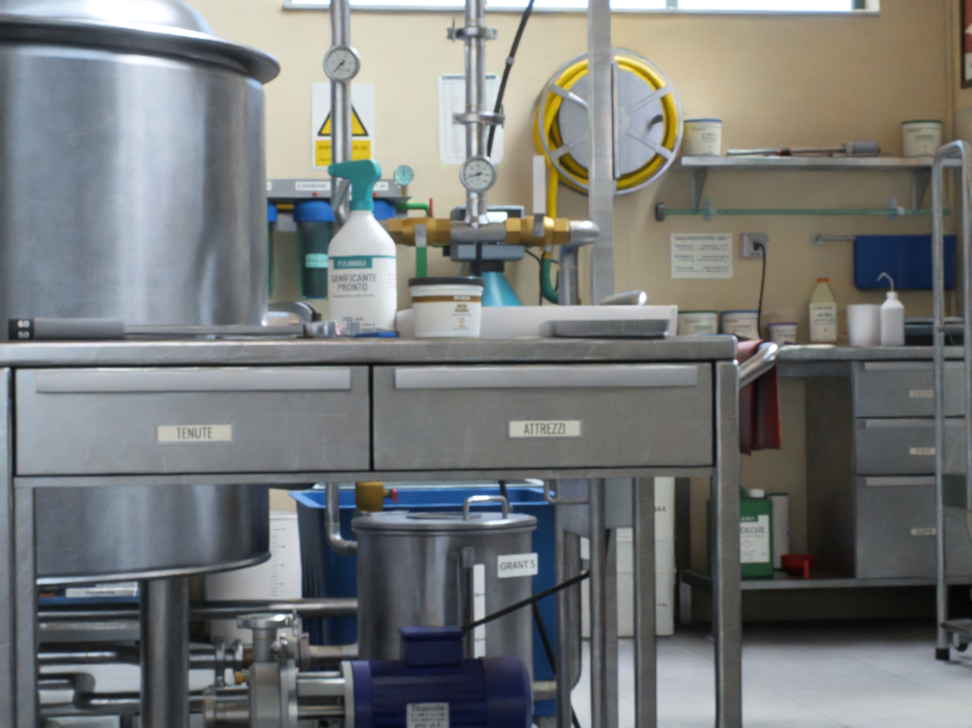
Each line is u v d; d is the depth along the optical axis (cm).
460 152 751.1
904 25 772.8
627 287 758.3
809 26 768.2
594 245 435.0
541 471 277.4
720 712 278.2
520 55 754.5
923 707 556.0
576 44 757.2
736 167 752.1
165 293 385.6
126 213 379.9
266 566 700.8
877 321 741.8
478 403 274.7
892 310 719.5
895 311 719.4
